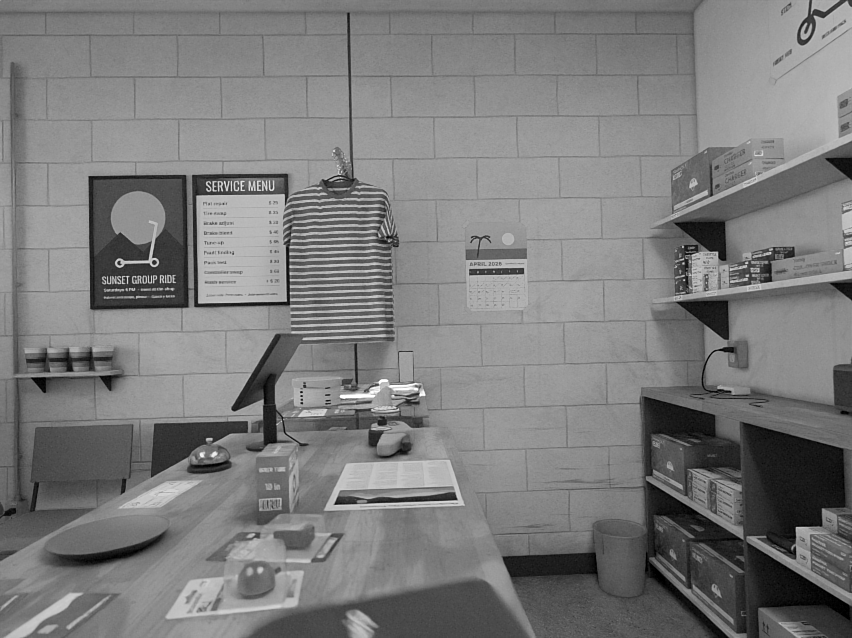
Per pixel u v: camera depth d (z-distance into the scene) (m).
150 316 2.564
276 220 2.590
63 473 2.431
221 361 2.574
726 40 2.429
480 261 2.633
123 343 2.556
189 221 2.579
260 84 2.605
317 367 2.592
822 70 1.877
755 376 2.282
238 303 2.570
